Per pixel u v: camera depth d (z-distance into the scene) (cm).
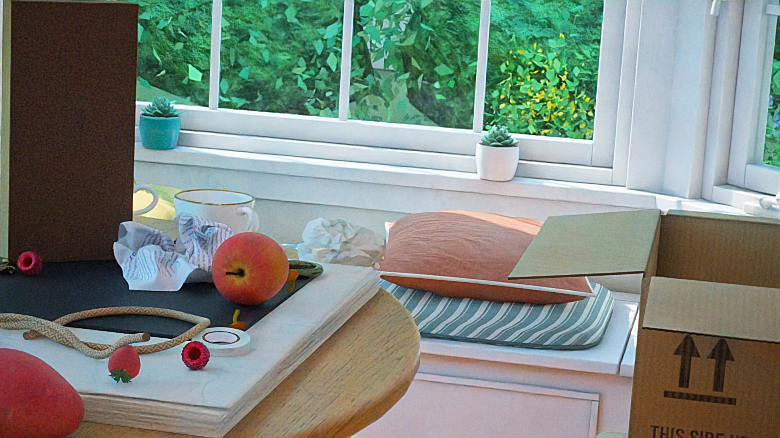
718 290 172.6
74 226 157.0
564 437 270.0
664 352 177.3
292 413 122.9
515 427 271.6
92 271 154.1
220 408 116.7
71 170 155.8
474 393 272.1
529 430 271.1
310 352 139.4
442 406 273.8
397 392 133.5
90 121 155.7
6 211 154.8
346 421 123.6
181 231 155.6
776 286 214.0
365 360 138.4
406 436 276.1
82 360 125.8
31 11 151.3
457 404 273.1
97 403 117.9
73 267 155.3
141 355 128.1
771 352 174.9
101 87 155.5
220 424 116.2
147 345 128.4
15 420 109.8
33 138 153.6
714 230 214.4
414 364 140.2
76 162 155.9
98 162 156.8
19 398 109.6
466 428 273.5
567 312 272.6
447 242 274.7
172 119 325.1
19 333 132.4
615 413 267.3
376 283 163.5
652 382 178.2
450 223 282.5
